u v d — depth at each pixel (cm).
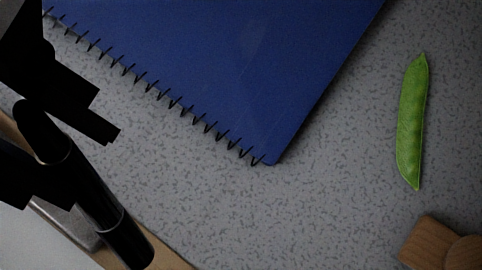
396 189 66.9
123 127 66.9
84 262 65.6
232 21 66.5
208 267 66.1
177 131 66.9
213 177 66.7
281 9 66.7
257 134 65.8
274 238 66.4
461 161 67.1
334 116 67.3
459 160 67.2
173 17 66.5
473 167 67.1
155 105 67.1
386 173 67.0
